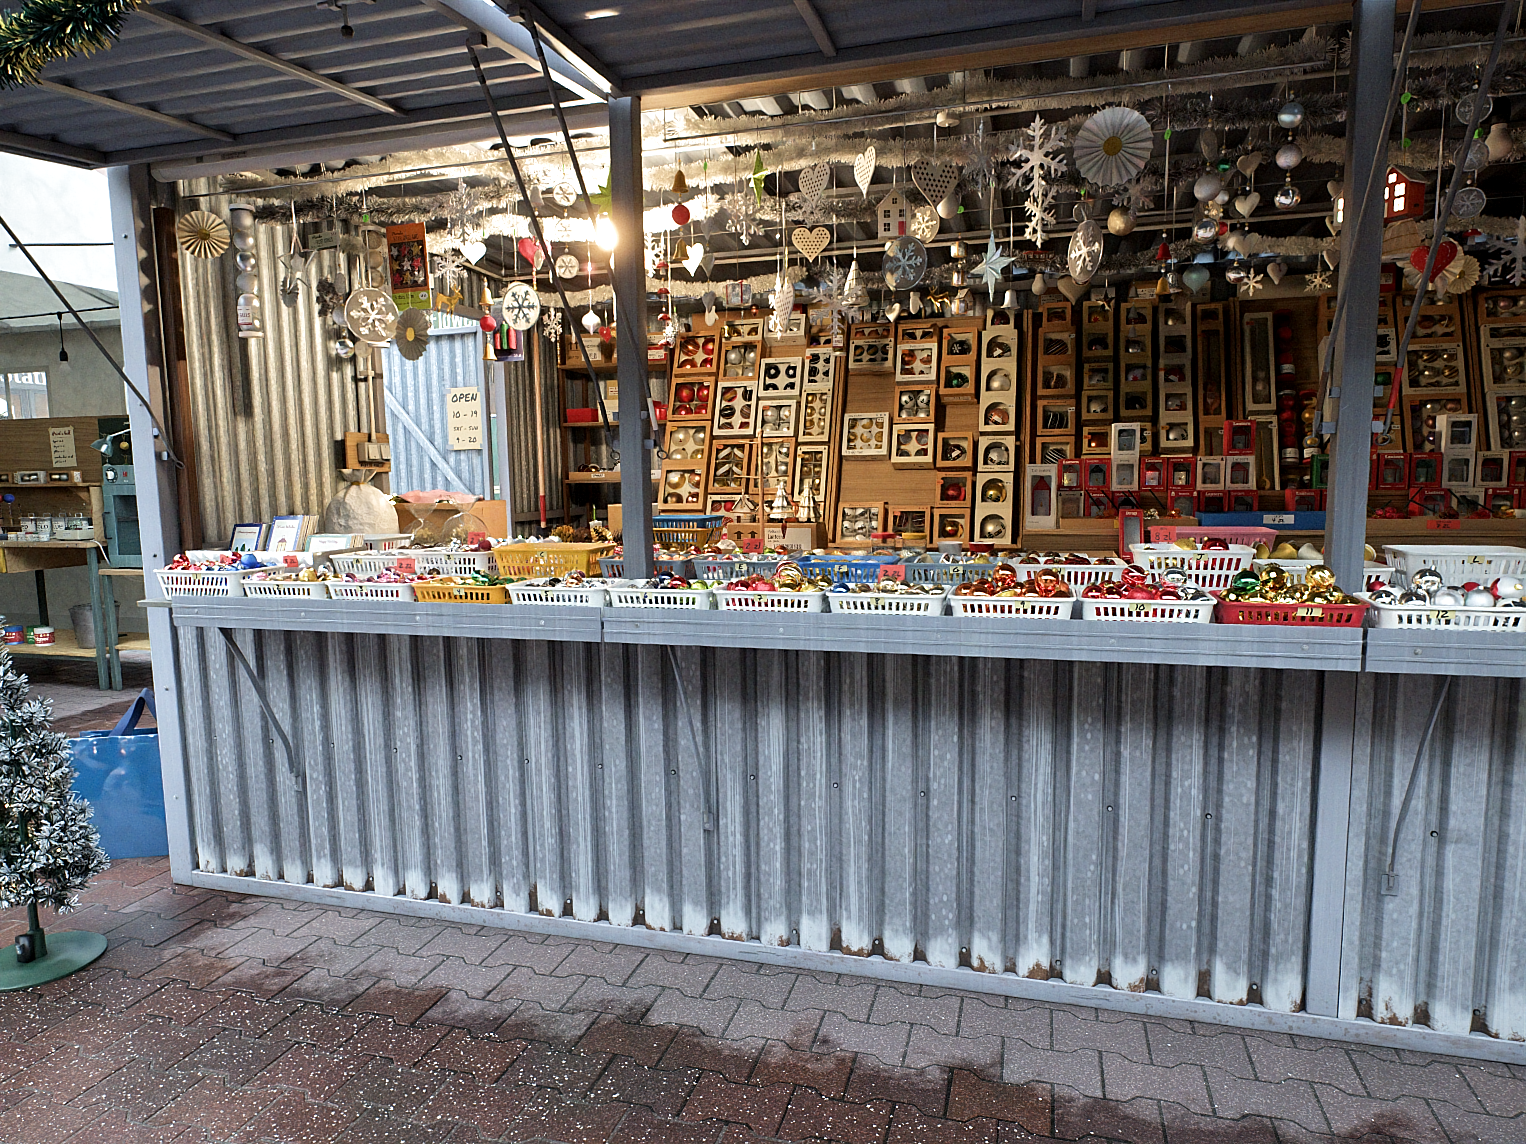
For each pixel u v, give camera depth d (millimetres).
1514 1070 1971
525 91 2243
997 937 2269
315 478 3525
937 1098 1912
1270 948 2098
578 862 2563
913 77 2376
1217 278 4488
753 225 2753
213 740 2890
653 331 5321
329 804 2784
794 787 2385
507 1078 1997
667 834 2485
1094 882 2191
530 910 2641
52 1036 2175
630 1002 2275
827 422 4580
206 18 1743
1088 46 2107
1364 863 2030
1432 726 1812
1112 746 2159
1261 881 2104
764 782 2386
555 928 2604
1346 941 2053
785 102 2726
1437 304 3994
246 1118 1887
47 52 1290
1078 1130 1814
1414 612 1729
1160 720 2124
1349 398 1933
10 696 2409
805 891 2395
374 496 3300
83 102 2205
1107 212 3730
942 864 2288
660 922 2515
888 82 2609
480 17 1746
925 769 2286
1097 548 2774
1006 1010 2216
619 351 2360
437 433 4813
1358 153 1880
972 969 2297
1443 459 2719
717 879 2474
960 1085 1952
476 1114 1887
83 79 2063
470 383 4702
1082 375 4377
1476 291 4011
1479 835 1960
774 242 4175
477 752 2612
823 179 2309
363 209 2877
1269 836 2084
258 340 3255
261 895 2884
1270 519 2645
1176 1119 1840
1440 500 2717
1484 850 1973
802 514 3158
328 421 3578
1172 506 2862
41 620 6651
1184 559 2180
